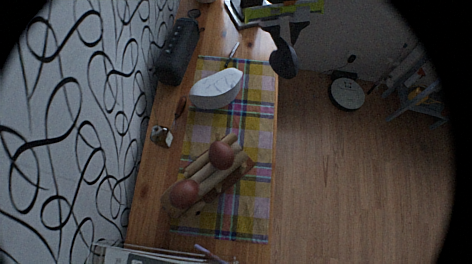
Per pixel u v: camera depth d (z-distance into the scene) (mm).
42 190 330
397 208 1550
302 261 1468
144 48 667
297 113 1772
